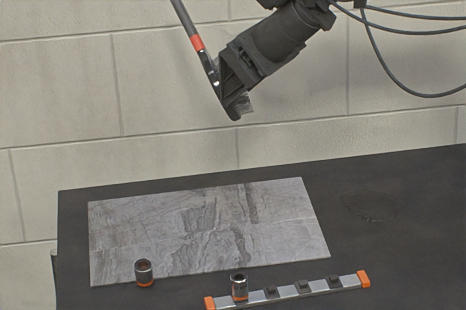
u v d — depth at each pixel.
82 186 1.919
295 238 1.617
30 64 1.790
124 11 1.759
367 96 1.886
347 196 1.718
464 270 1.531
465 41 1.851
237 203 1.711
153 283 1.545
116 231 1.660
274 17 1.495
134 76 1.820
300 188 1.740
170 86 1.837
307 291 1.492
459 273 1.526
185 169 1.923
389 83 1.877
